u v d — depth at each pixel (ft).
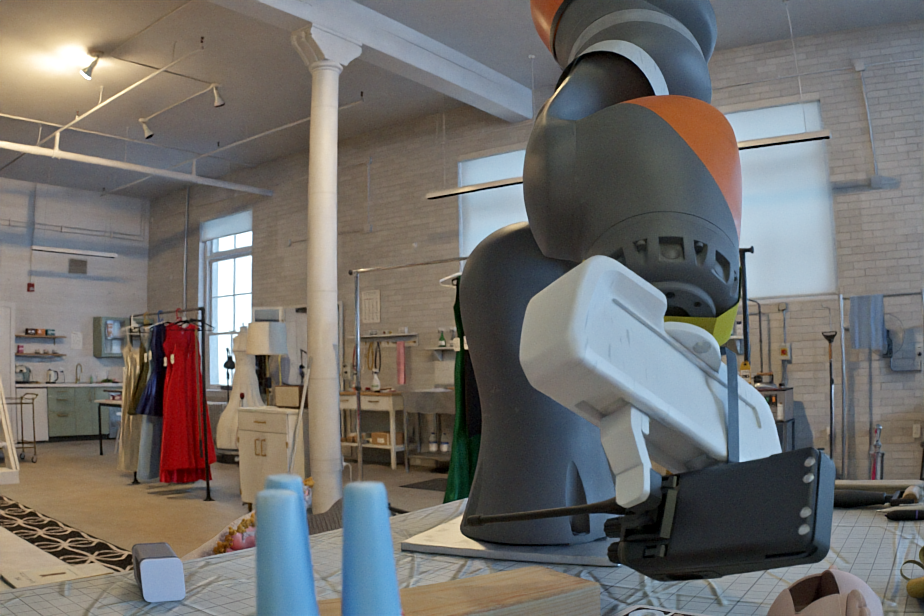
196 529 16.908
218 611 2.339
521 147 27.377
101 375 38.822
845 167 20.611
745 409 1.471
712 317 1.487
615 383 1.195
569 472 3.292
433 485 24.156
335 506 7.886
